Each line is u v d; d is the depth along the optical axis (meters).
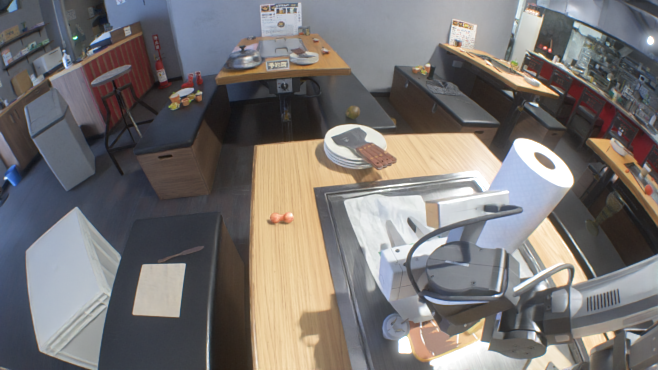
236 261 0.996
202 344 0.515
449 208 0.194
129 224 1.268
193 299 0.601
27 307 0.702
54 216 1.239
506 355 0.172
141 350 0.467
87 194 1.431
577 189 1.363
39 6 1.379
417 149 0.671
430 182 0.570
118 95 1.307
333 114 1.368
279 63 1.148
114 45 1.904
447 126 1.603
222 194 1.483
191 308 0.581
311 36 1.888
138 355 0.455
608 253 0.657
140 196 1.443
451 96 1.710
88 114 1.792
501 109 2.141
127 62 2.247
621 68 2.157
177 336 0.517
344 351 0.309
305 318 0.345
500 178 0.348
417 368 0.296
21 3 0.998
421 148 0.676
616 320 0.084
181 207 1.392
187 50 1.863
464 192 0.570
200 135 1.354
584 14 1.581
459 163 0.633
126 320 0.518
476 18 1.995
